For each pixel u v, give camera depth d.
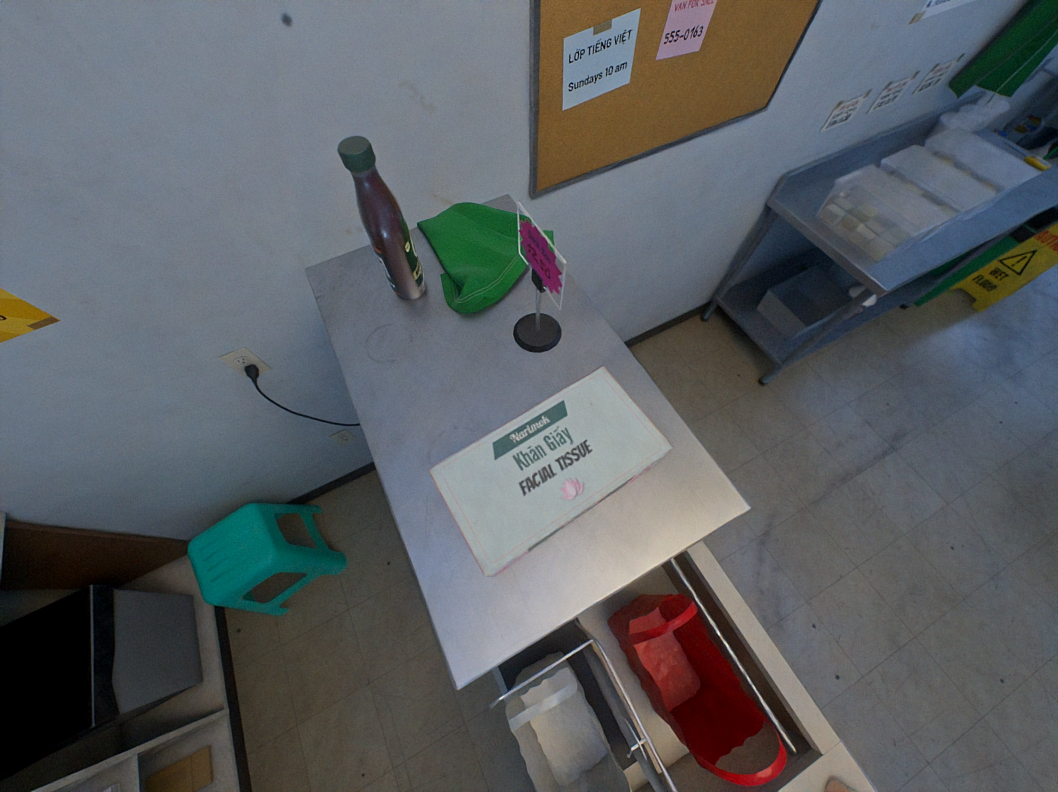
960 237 1.483
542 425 0.393
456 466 0.377
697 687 1.064
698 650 0.987
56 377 0.833
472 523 0.353
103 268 0.711
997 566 1.713
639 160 1.116
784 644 1.606
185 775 1.370
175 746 1.417
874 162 1.689
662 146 1.090
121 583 1.645
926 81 1.467
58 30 0.483
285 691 1.580
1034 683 1.528
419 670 1.599
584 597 0.395
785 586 1.700
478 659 0.374
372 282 0.589
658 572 1.197
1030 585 1.678
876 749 1.454
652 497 0.437
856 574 1.714
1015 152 1.694
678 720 0.981
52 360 0.801
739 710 0.880
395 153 0.787
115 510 1.284
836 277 2.079
